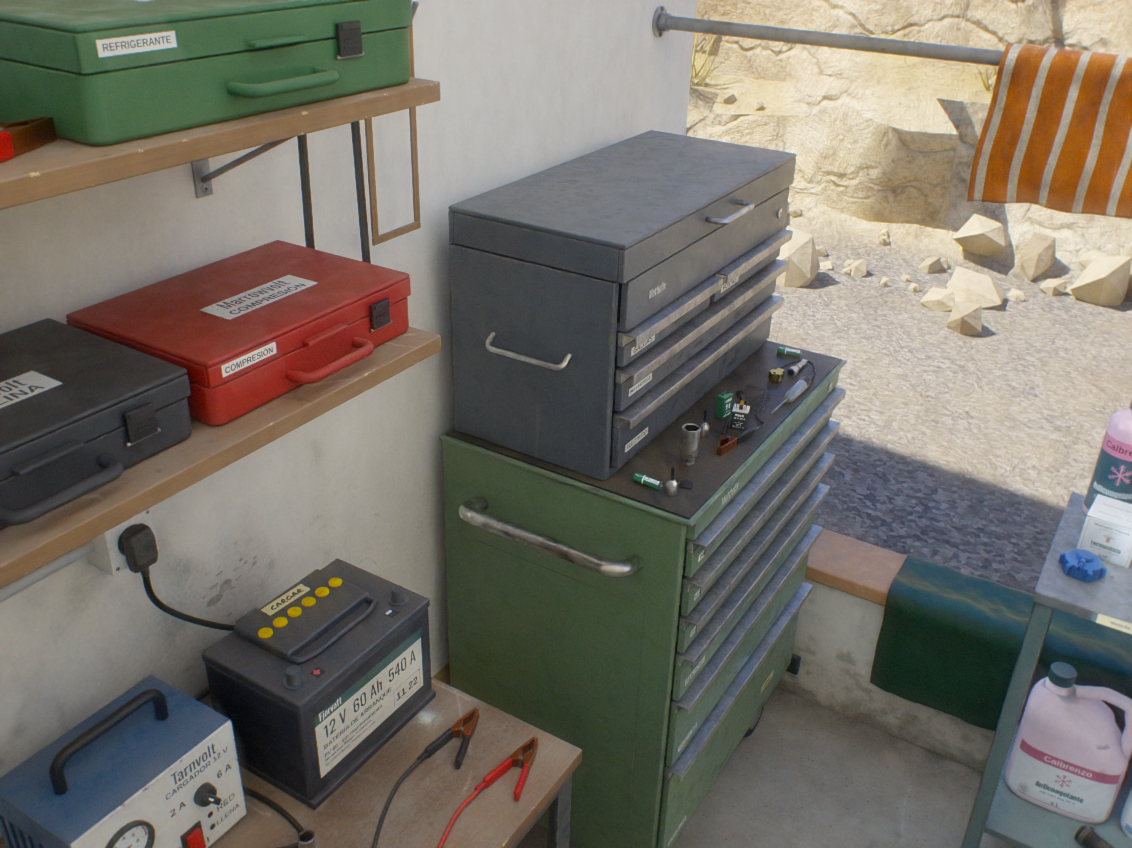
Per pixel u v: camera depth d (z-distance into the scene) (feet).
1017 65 5.747
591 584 5.607
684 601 5.402
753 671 6.729
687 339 5.520
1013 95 5.836
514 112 5.736
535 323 5.193
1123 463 6.054
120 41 2.583
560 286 5.021
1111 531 5.867
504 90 5.601
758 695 7.320
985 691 7.468
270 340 3.407
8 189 2.370
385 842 4.108
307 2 3.039
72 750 3.579
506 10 5.426
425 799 4.301
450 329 5.777
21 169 2.436
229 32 2.843
